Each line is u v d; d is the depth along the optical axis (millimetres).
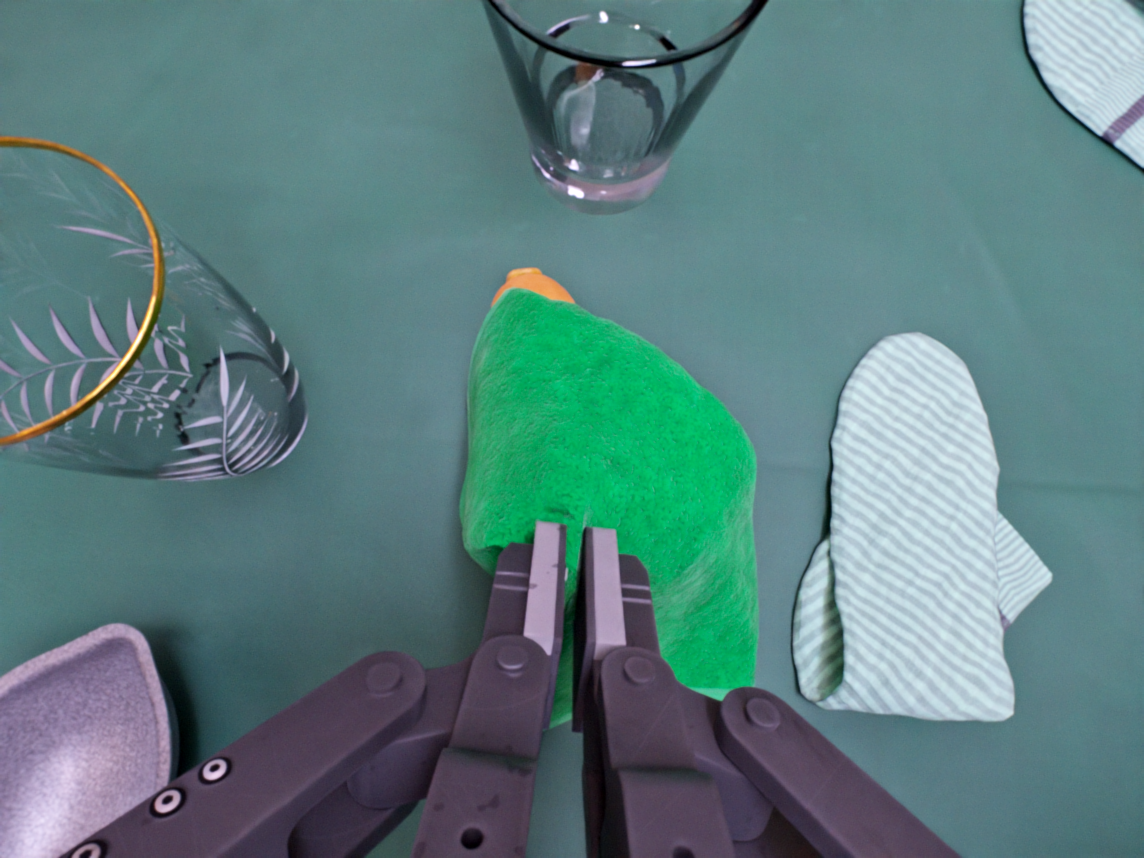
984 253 253
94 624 213
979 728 215
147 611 214
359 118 257
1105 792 212
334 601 217
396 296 241
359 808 95
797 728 94
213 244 243
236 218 246
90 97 254
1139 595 226
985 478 224
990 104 267
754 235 251
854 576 212
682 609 184
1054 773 213
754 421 235
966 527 220
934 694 197
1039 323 247
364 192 250
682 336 241
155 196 246
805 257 250
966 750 213
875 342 243
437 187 251
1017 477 234
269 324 237
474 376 207
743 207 254
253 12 265
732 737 92
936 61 271
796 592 222
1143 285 252
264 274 241
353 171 252
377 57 263
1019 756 213
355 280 242
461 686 99
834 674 212
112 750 203
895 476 224
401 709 88
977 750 213
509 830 70
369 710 88
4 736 189
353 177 251
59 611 213
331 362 235
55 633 212
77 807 200
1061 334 246
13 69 256
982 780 211
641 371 173
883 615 206
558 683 160
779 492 230
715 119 262
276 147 253
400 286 242
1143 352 246
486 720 88
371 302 240
